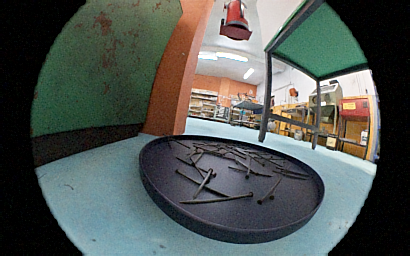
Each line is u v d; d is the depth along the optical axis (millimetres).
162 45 290
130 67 195
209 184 147
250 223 74
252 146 451
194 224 62
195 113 6814
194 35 350
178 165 193
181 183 138
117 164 135
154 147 262
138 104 278
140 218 62
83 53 57
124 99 212
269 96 657
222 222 77
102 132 172
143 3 98
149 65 270
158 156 213
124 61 167
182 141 384
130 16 101
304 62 539
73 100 73
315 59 416
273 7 311
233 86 6590
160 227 60
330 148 879
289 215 73
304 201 90
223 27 401
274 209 91
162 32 251
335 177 129
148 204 84
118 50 134
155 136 385
